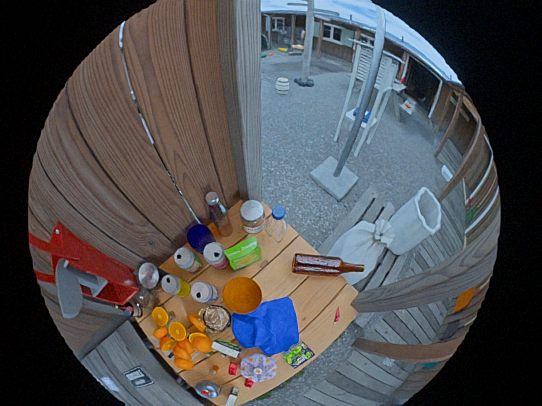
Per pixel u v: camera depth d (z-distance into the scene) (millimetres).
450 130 1496
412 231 1027
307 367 1032
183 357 405
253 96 336
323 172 1815
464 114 1467
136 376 342
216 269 613
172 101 271
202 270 612
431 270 225
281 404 814
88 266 237
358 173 1909
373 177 1893
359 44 865
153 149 318
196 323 462
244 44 211
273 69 3485
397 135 2399
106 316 469
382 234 859
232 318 515
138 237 440
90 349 313
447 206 1734
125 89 171
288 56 4415
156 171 363
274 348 468
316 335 501
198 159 441
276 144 2080
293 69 3546
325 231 1593
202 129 382
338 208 1698
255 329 497
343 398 764
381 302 366
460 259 135
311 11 1280
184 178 449
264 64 3745
